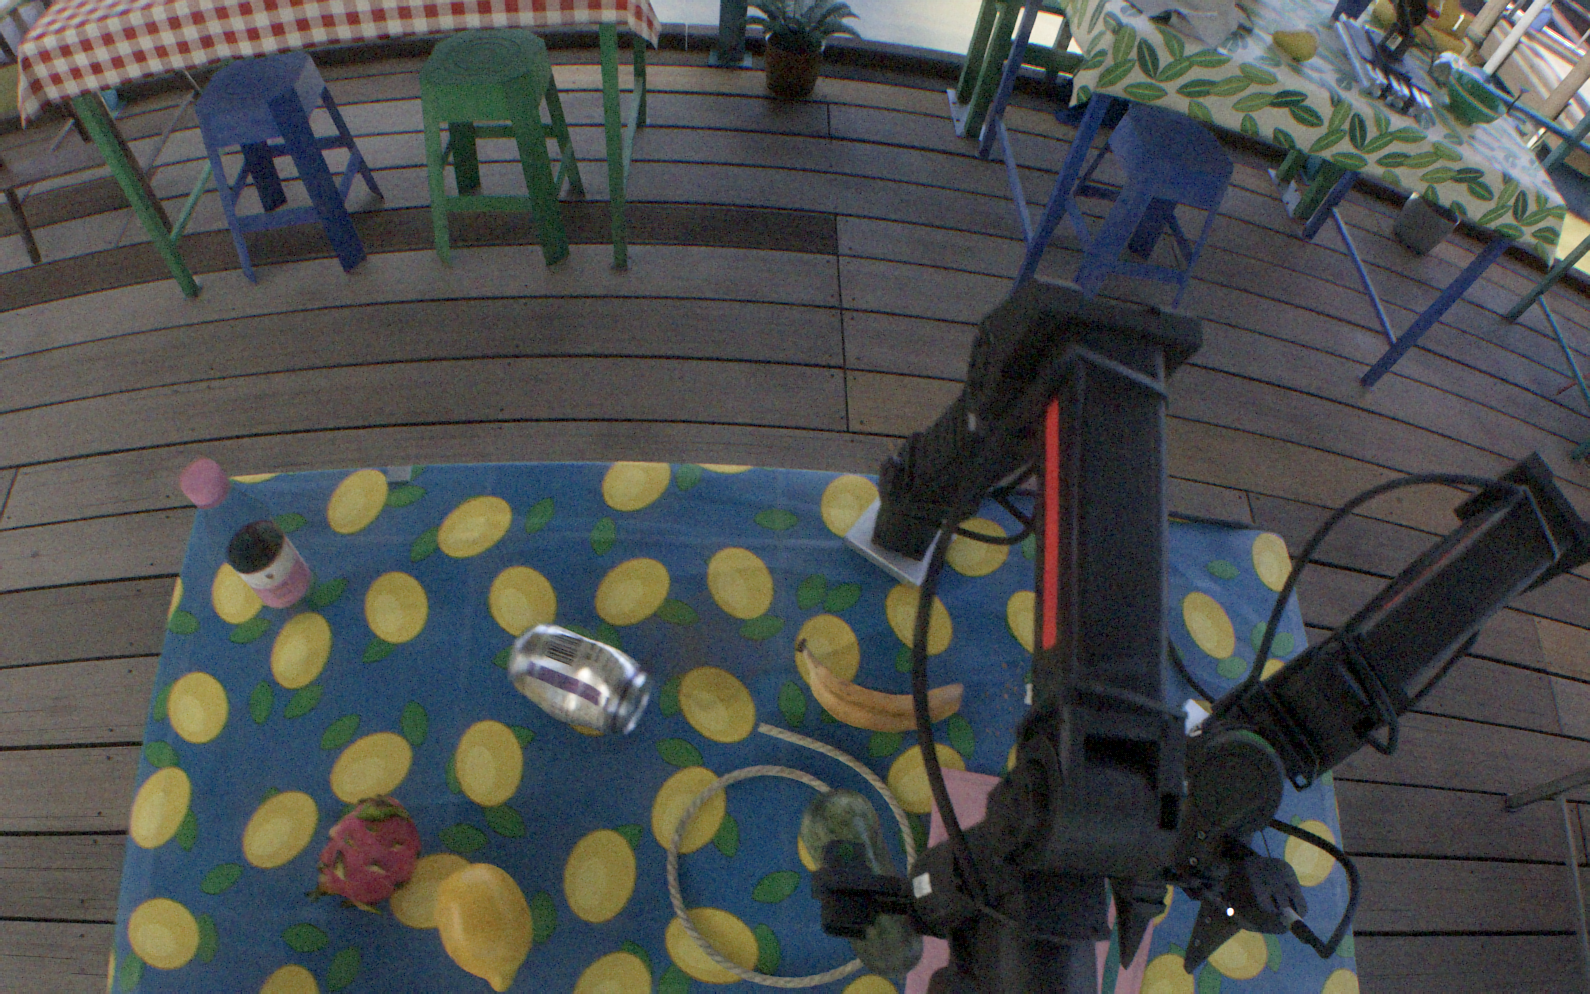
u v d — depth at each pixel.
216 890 0.664
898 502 0.668
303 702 0.703
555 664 0.677
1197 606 0.811
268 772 0.688
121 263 1.623
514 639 0.732
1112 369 0.325
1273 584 0.830
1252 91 1.146
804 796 0.729
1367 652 0.472
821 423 1.670
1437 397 1.945
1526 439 1.974
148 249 1.639
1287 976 0.743
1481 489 0.492
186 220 1.500
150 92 1.758
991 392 0.392
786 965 0.700
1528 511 0.432
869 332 1.738
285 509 0.737
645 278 1.714
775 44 1.791
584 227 1.736
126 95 1.741
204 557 0.720
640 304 1.695
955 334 1.763
